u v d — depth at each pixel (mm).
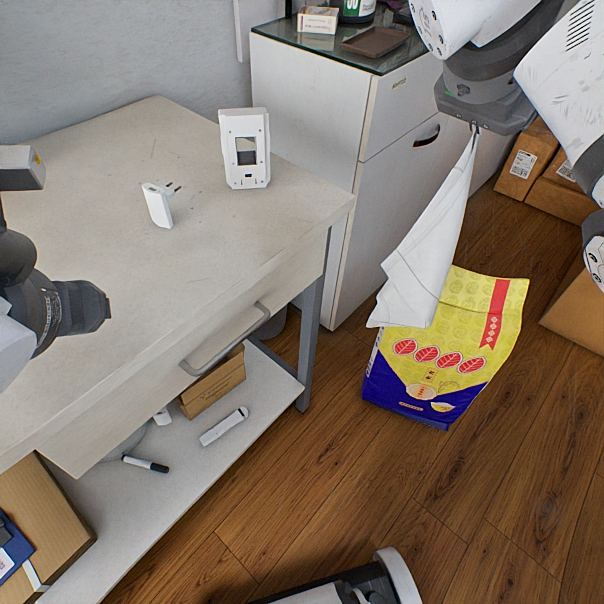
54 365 485
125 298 555
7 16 737
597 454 1337
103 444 561
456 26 312
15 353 228
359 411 1412
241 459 1299
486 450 1333
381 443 1341
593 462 1320
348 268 1337
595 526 1210
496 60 362
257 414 1176
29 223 653
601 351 1569
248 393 1219
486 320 1030
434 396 1249
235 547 1142
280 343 1591
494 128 481
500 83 393
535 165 2063
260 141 664
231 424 1133
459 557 1137
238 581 1091
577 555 1163
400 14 1069
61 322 341
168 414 1125
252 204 697
